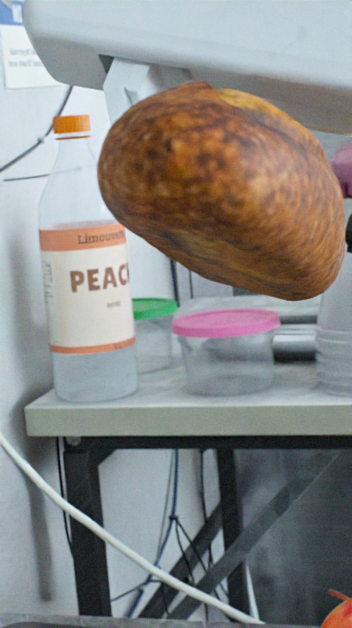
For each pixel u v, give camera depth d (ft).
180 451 5.434
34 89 3.920
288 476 6.162
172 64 1.319
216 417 3.423
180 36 1.308
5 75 3.696
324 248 1.082
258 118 0.922
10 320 3.683
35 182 3.911
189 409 3.442
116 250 3.539
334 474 6.090
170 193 0.860
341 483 6.088
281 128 0.938
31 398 3.818
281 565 6.260
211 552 5.903
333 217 1.046
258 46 1.279
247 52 1.280
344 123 1.330
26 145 3.850
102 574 3.706
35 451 3.835
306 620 6.276
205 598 3.240
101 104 4.560
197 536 5.593
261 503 6.230
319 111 1.343
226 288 6.388
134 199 0.885
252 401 3.425
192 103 0.886
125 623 2.771
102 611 3.696
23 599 3.705
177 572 5.171
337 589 6.196
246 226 0.877
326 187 0.994
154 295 5.132
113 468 4.549
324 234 1.036
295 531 6.205
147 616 4.739
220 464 5.432
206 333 3.458
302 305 5.012
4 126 3.689
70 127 3.508
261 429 3.391
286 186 0.883
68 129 3.509
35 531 3.813
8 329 3.666
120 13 1.340
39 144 3.906
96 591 3.684
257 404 3.387
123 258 3.572
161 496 5.130
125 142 0.876
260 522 3.891
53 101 4.088
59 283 3.527
